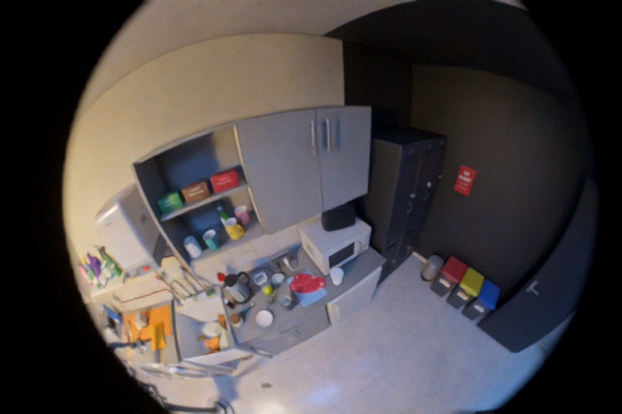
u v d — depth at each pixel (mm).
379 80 1213
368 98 1237
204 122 668
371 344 1284
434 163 1368
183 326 707
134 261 382
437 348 1051
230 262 1100
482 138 1076
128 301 415
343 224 1229
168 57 336
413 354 1079
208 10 207
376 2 353
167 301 758
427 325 1347
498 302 1079
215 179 649
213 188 719
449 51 693
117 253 287
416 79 1399
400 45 849
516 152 801
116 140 297
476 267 1413
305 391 810
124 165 392
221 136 757
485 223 1261
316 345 1308
